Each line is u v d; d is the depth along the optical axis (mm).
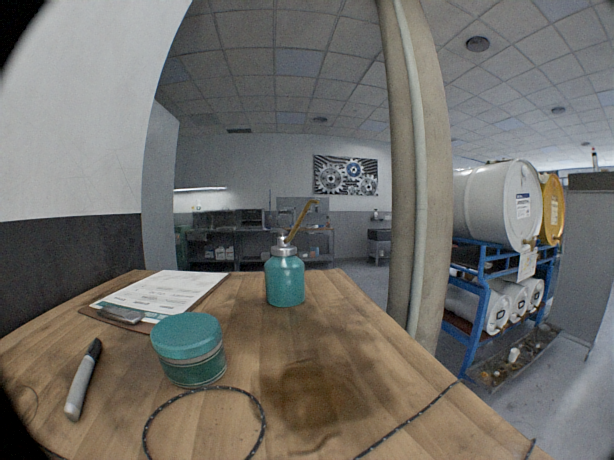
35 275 120
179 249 3876
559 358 971
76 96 175
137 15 232
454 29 1303
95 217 321
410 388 157
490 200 979
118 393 93
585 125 1843
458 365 1381
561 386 682
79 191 258
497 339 1601
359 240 5408
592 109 1333
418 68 965
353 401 147
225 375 168
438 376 167
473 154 5595
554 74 1245
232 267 4542
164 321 168
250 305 343
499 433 78
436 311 1090
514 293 1113
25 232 102
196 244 4522
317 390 162
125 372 123
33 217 124
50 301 149
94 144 284
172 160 894
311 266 4862
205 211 4346
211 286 406
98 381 90
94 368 102
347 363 203
